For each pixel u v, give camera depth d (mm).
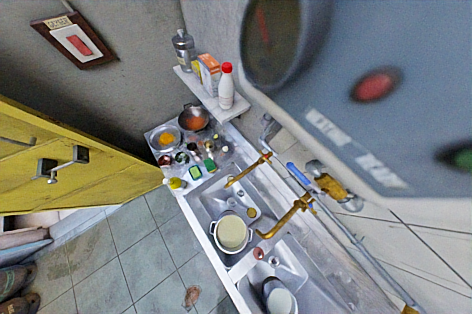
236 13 277
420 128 53
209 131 814
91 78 455
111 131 681
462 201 55
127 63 486
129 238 1254
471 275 176
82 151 479
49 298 1034
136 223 1314
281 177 560
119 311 1016
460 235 166
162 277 1125
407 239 236
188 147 673
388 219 249
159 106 746
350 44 57
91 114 552
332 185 226
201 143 775
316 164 231
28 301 974
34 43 320
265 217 763
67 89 437
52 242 1217
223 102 392
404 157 63
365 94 59
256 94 145
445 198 57
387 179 75
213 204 889
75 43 346
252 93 152
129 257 1185
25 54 325
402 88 51
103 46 393
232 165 751
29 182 518
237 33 309
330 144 97
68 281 1090
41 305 1012
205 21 381
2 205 551
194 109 823
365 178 87
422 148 55
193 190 686
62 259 1160
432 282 236
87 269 1133
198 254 1209
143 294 1069
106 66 454
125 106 620
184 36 417
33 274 1085
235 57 369
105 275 1119
